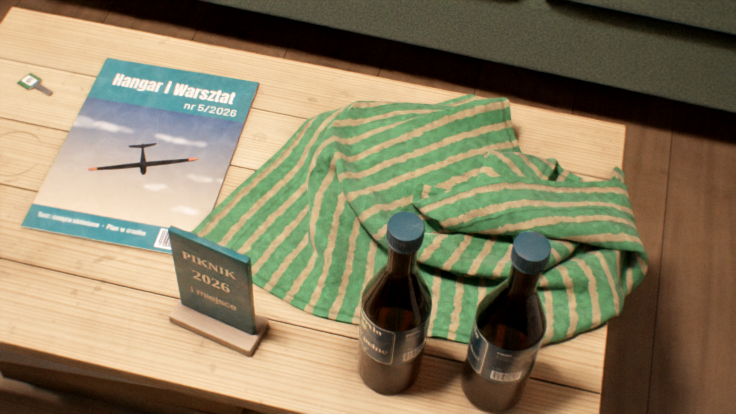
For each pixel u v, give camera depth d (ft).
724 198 5.892
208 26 6.652
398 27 5.850
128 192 3.934
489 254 3.758
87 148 4.069
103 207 3.882
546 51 5.698
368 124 4.014
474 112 3.998
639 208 5.818
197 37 6.581
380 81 4.395
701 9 5.093
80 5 6.737
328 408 3.399
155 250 3.765
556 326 3.574
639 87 5.719
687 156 6.090
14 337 3.522
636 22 5.405
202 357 3.502
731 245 5.675
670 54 5.484
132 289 3.668
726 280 5.521
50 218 3.839
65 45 4.462
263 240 3.814
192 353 3.511
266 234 3.832
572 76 5.791
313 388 3.444
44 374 4.276
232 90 4.307
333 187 3.843
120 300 3.635
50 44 4.462
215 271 3.294
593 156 4.168
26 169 4.004
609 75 5.710
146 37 4.514
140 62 4.412
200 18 6.699
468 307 3.661
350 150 3.916
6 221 3.838
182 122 4.178
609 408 5.001
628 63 5.608
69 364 3.526
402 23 5.819
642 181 5.949
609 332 5.280
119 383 4.196
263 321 3.551
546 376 3.509
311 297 3.661
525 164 3.911
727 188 5.942
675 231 5.722
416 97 4.342
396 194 3.808
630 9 5.210
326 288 3.670
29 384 4.431
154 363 3.480
